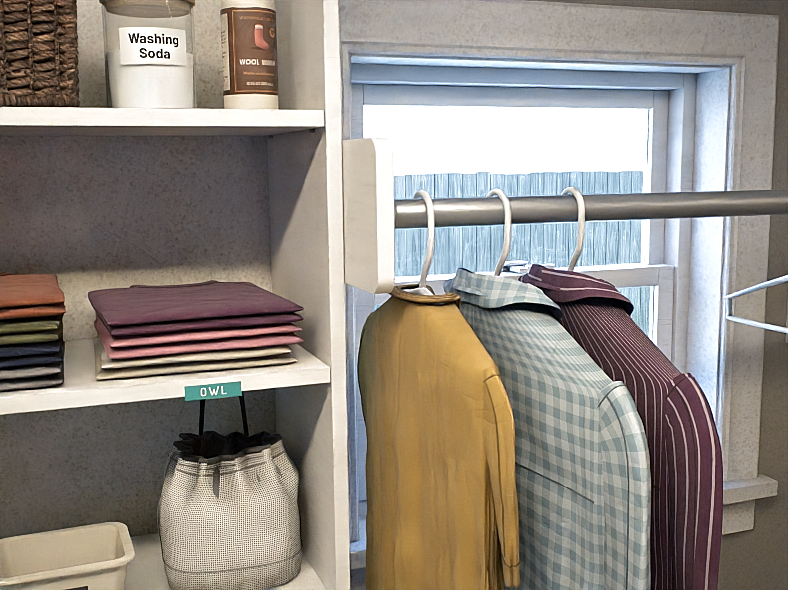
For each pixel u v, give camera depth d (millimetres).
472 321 1008
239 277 1271
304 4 1034
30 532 1216
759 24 1520
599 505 834
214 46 1218
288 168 1153
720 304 1590
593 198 1030
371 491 1156
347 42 1281
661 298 1656
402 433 995
